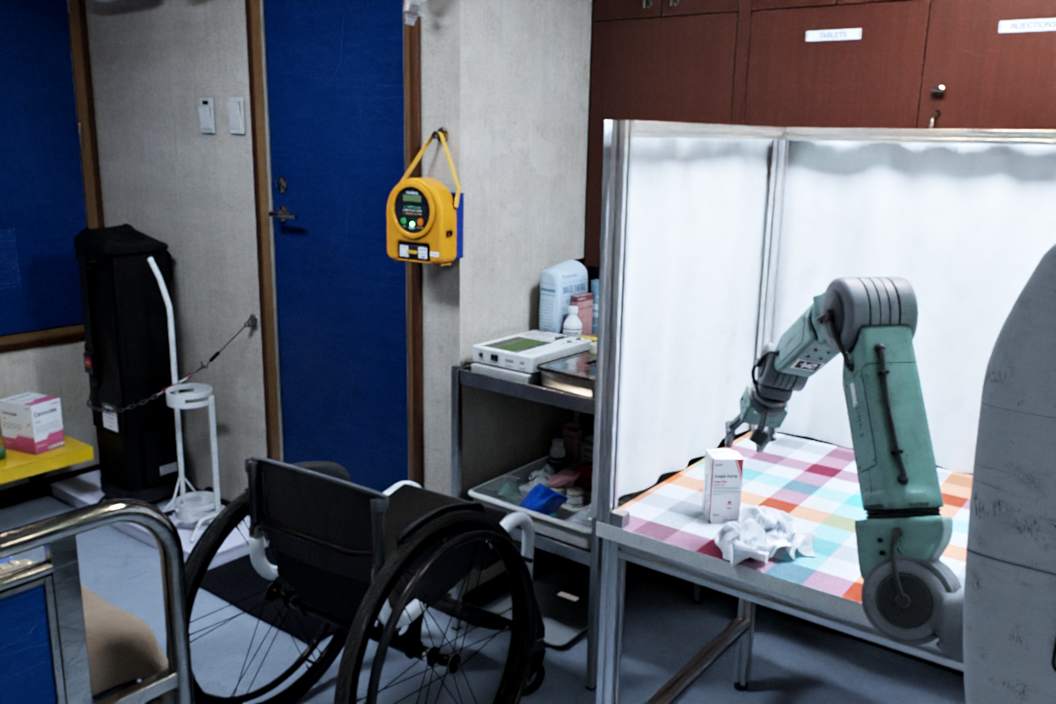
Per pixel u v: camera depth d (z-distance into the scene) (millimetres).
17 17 3424
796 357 1415
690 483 2030
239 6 3026
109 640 1560
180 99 3315
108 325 3336
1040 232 1963
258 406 3346
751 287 2308
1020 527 887
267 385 3267
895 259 2155
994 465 887
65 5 3553
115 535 3425
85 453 3510
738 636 2441
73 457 3475
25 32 3454
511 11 2635
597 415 1787
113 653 1559
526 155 2792
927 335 2132
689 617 2920
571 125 2950
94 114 3682
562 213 2986
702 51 2728
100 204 3758
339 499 1963
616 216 1682
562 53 2855
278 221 3110
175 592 1543
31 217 3575
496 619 2580
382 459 2993
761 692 2532
